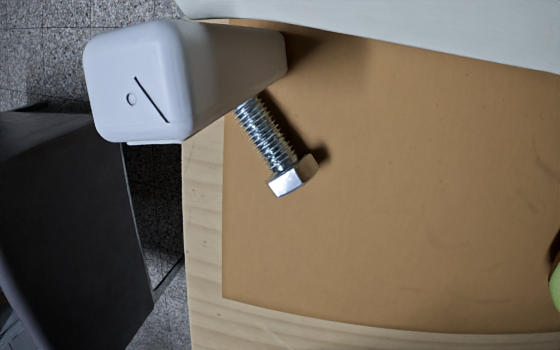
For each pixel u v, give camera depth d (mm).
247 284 187
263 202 167
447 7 50
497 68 121
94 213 693
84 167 661
